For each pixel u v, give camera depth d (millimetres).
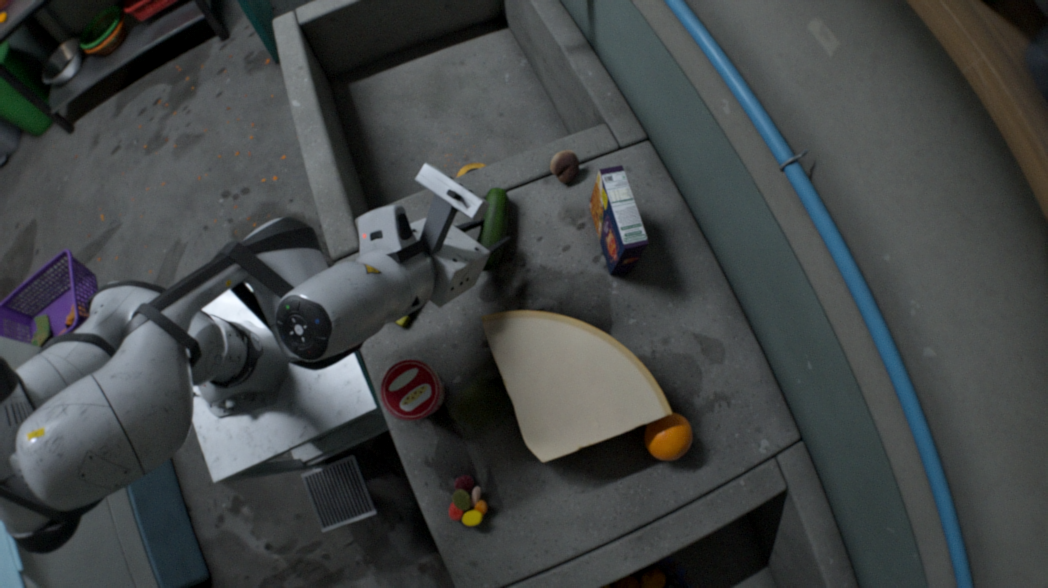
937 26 185
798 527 737
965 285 364
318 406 927
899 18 322
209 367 604
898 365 455
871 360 539
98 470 320
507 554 710
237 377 803
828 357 624
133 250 1689
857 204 477
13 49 1557
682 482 738
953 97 307
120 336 566
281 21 985
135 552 1087
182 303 435
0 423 289
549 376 685
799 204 577
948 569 453
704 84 665
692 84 694
